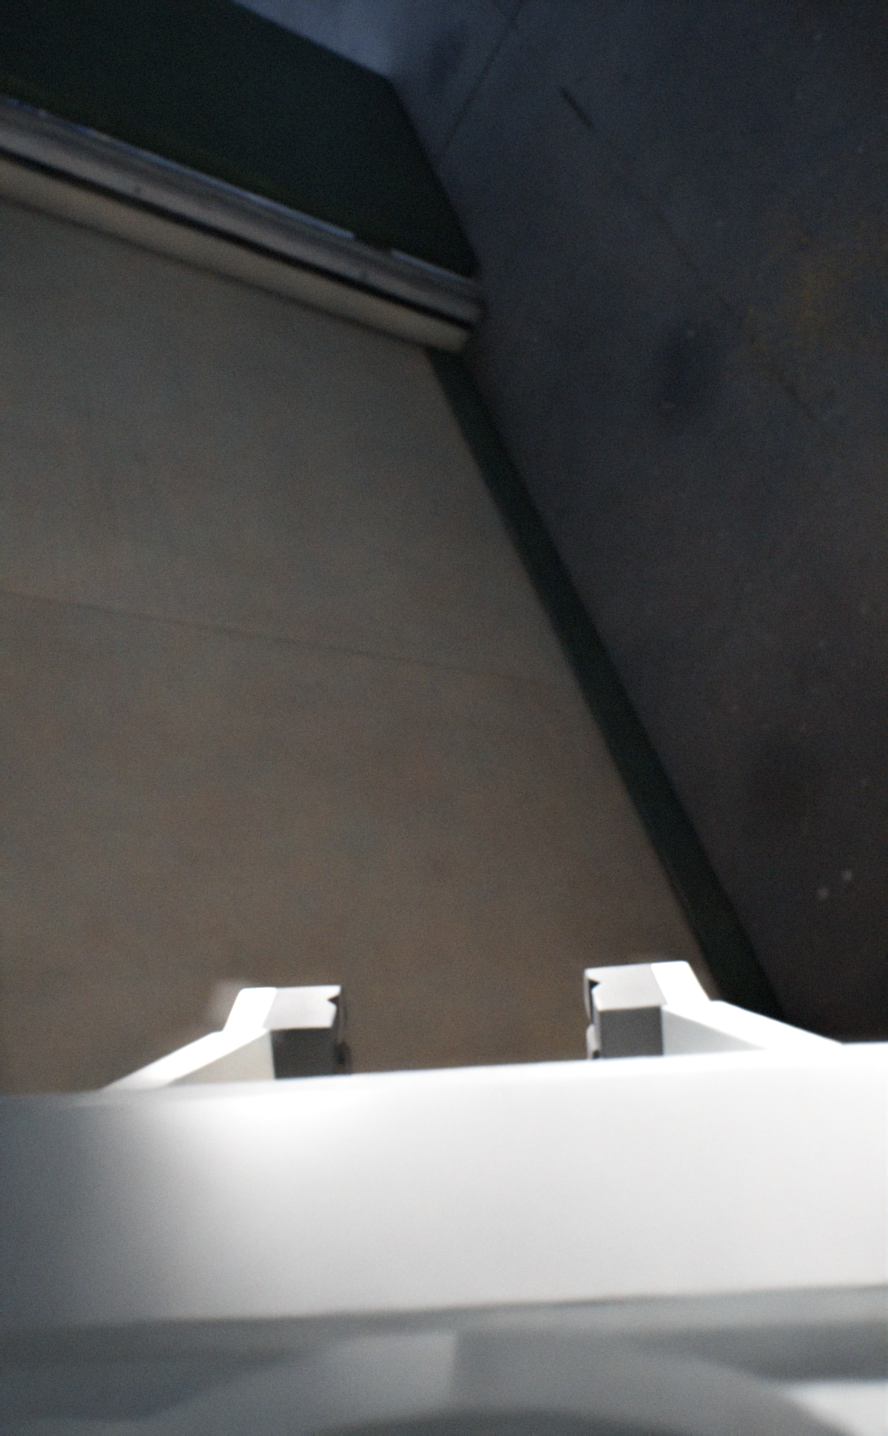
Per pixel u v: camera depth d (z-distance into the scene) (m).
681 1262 0.081
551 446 2.092
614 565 1.906
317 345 2.123
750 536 1.661
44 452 1.525
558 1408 0.051
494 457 2.159
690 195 1.856
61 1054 0.999
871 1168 0.091
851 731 1.477
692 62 1.890
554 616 1.887
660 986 0.152
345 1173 0.096
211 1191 0.095
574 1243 0.084
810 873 1.504
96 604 1.386
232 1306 0.080
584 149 2.114
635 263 1.952
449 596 1.790
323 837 1.323
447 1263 0.083
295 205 2.154
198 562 1.536
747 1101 0.102
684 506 1.783
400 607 1.704
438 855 1.399
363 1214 0.090
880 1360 0.074
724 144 1.803
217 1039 0.145
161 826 1.216
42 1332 0.080
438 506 1.957
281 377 1.977
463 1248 0.085
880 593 1.465
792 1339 0.076
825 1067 0.107
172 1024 1.072
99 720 1.269
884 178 1.536
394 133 2.596
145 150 2.001
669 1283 0.079
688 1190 0.090
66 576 1.392
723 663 1.676
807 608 1.559
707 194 1.822
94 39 2.091
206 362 1.884
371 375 2.153
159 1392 0.076
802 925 1.505
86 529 1.466
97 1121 0.108
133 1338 0.079
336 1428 0.051
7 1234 0.091
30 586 1.351
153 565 1.486
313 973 1.190
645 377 1.896
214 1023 1.094
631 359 1.931
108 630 1.368
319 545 1.704
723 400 1.739
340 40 3.112
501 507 2.048
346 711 1.488
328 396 2.017
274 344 2.042
